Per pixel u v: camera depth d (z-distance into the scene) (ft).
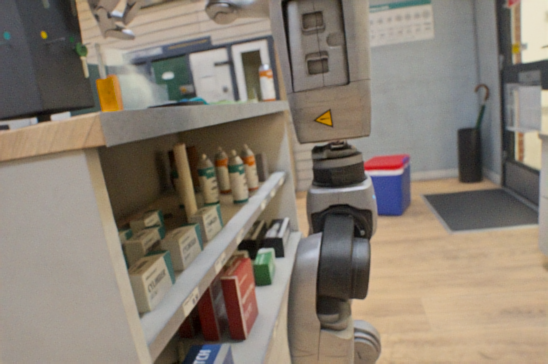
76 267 1.240
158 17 11.703
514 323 4.209
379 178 8.459
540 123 7.221
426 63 10.609
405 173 8.720
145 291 1.745
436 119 10.942
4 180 1.211
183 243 2.220
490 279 5.273
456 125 10.877
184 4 11.486
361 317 4.866
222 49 10.345
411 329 4.464
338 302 1.786
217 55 10.413
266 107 3.320
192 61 10.587
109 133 1.095
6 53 1.590
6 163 1.192
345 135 1.722
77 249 1.220
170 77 10.811
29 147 1.142
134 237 2.337
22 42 1.561
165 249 2.199
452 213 8.171
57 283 1.277
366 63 1.567
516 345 3.847
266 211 5.219
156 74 10.881
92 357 1.336
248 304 3.035
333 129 1.716
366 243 1.645
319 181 1.927
